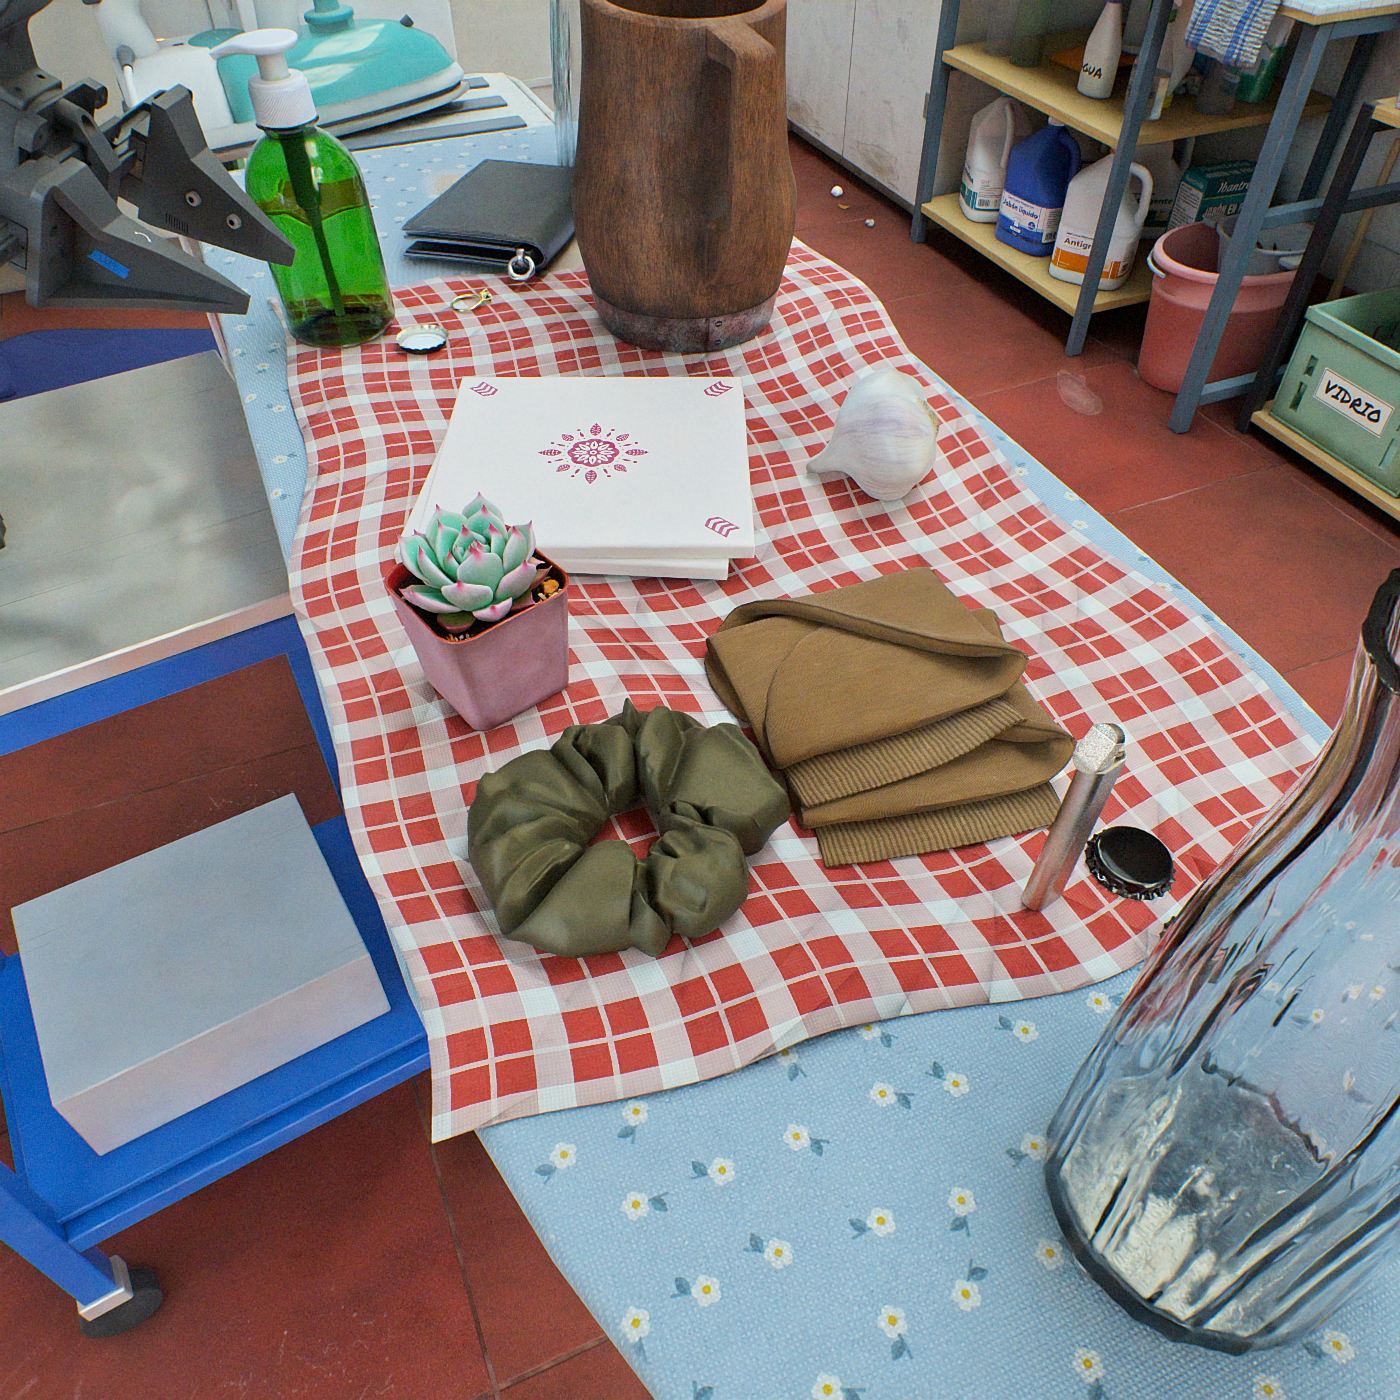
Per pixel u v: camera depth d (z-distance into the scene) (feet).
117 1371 3.404
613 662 1.525
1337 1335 0.943
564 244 2.520
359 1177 3.820
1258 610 5.943
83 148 1.555
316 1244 3.666
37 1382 3.383
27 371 7.707
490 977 1.182
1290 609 5.949
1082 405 7.439
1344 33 5.611
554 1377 3.392
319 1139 3.914
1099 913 1.238
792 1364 0.928
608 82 1.854
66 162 1.452
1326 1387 0.916
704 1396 0.912
